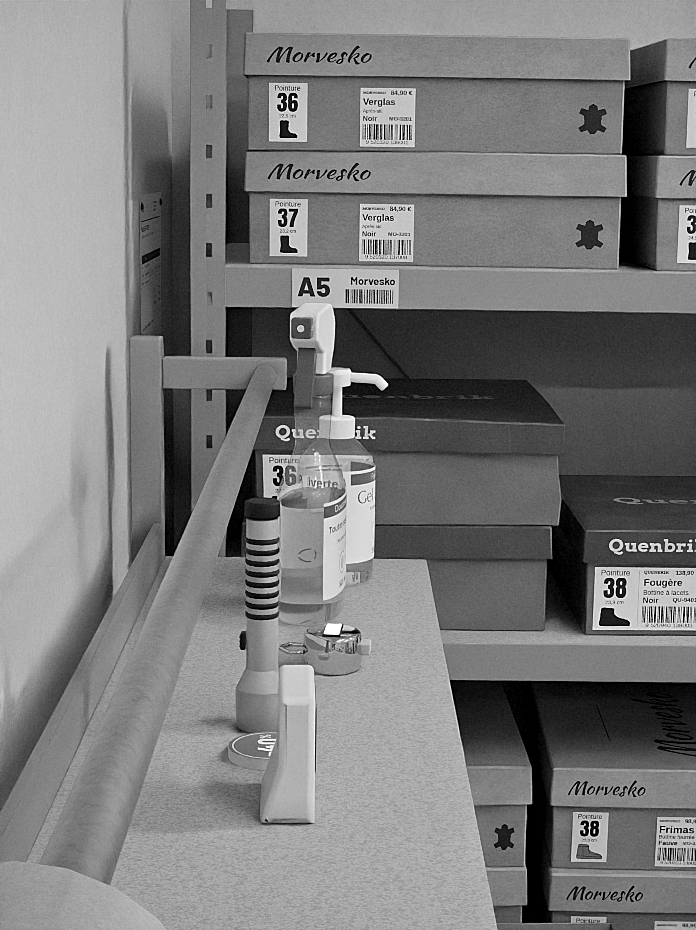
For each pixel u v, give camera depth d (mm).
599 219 1749
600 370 2237
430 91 1726
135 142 1808
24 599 1211
